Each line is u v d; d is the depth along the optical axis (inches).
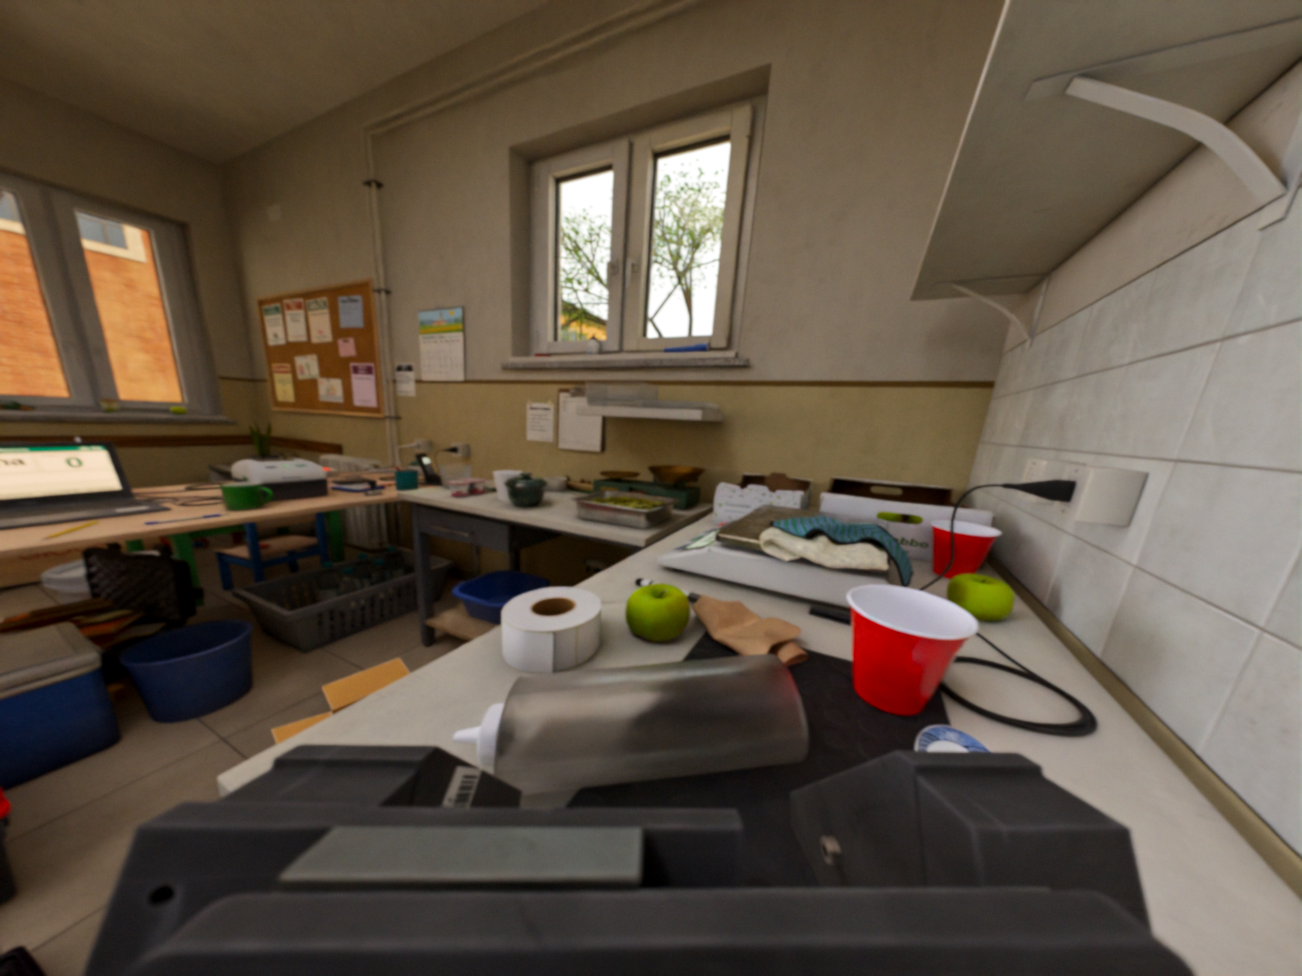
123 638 50.71
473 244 65.59
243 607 67.45
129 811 33.47
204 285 94.46
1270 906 8.34
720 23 44.98
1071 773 11.44
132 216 85.66
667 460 57.80
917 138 39.62
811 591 21.09
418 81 64.27
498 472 51.62
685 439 56.01
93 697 37.80
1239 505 12.49
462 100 61.39
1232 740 11.34
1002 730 12.99
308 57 63.11
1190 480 14.52
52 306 79.29
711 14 45.19
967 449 42.52
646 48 48.78
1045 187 20.75
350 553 94.60
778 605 21.30
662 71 48.48
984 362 40.60
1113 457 19.23
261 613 57.64
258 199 88.85
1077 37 12.98
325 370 89.14
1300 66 13.35
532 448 68.25
